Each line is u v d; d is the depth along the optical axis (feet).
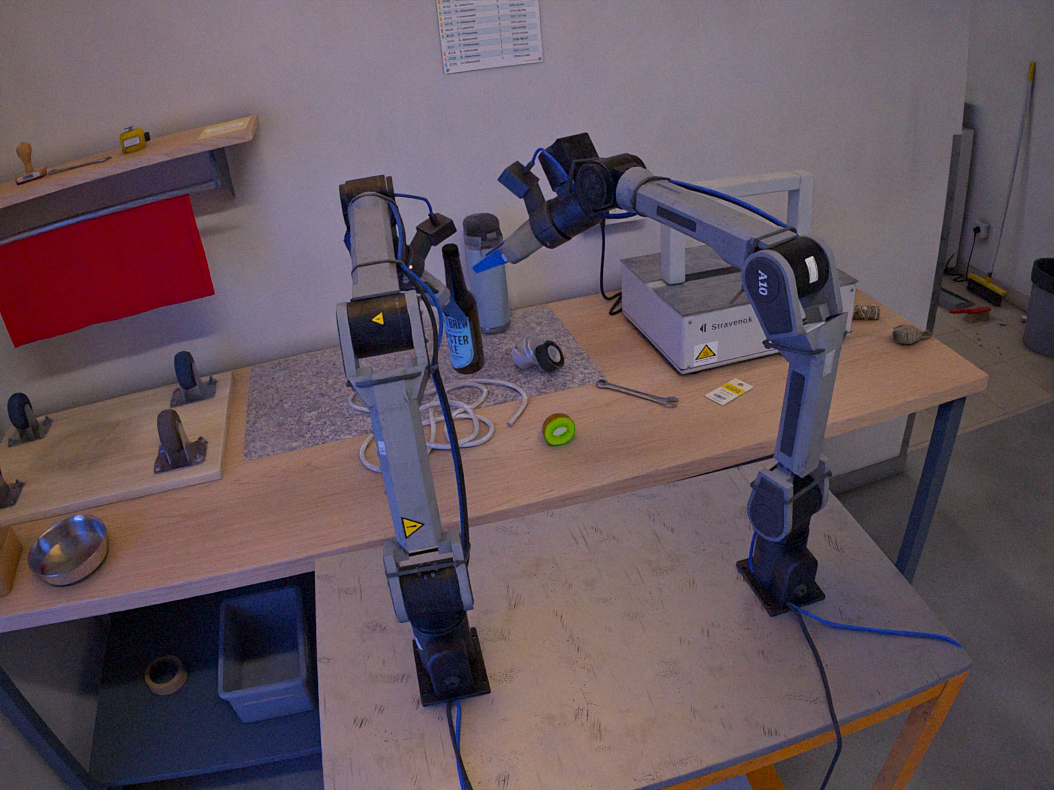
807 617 2.790
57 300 4.136
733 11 4.957
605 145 5.247
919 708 2.684
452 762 2.396
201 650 5.467
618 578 3.091
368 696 2.659
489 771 2.356
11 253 3.892
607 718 2.505
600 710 2.537
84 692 5.273
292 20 4.231
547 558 3.232
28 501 3.911
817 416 2.475
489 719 2.542
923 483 4.951
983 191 11.548
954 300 11.696
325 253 5.079
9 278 3.962
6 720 3.960
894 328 4.682
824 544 3.124
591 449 4.064
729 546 3.185
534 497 3.758
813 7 5.080
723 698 2.521
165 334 5.012
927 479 4.899
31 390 4.873
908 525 5.204
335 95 4.557
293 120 4.559
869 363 4.577
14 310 4.068
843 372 4.511
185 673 5.215
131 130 3.952
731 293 4.542
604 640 2.813
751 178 4.541
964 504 7.481
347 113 4.640
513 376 4.798
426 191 5.064
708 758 2.317
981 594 6.369
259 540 3.624
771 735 2.359
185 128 4.367
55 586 3.373
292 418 4.591
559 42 4.776
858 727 2.457
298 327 5.292
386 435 2.343
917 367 4.486
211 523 3.762
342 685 2.709
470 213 5.234
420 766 2.387
